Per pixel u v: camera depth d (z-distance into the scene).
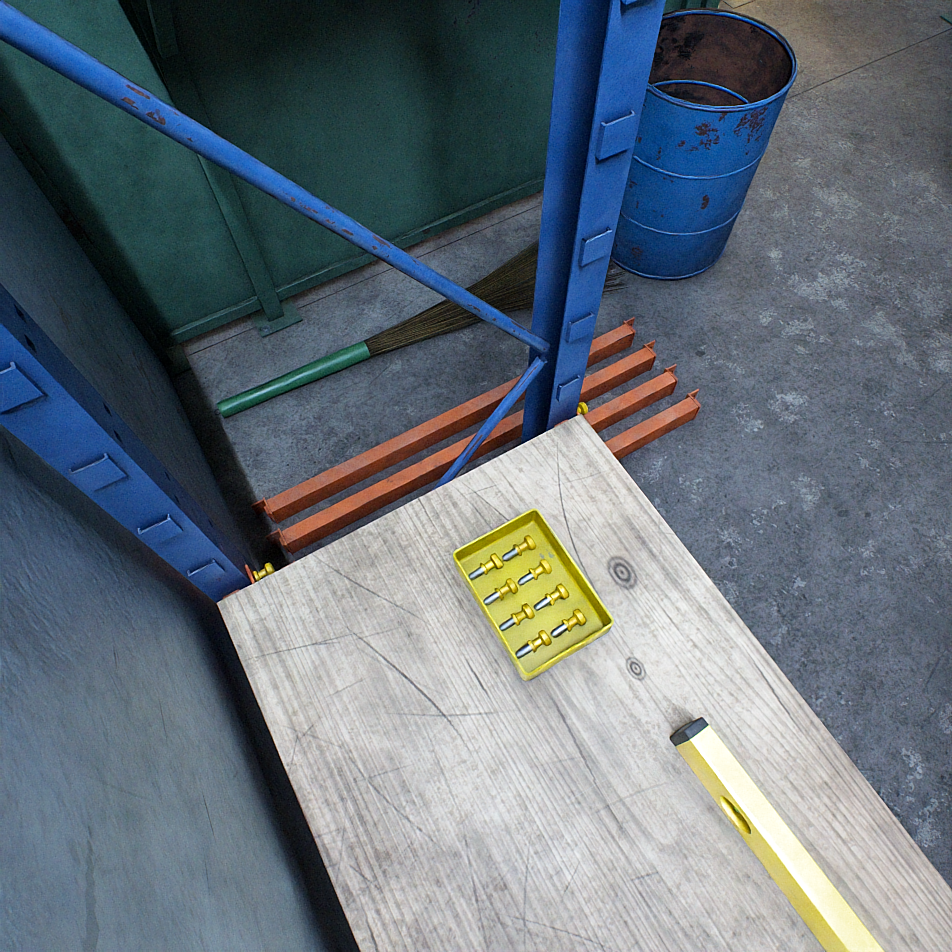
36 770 0.293
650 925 0.547
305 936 0.518
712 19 1.381
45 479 0.475
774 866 0.540
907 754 1.123
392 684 0.638
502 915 0.551
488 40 1.307
